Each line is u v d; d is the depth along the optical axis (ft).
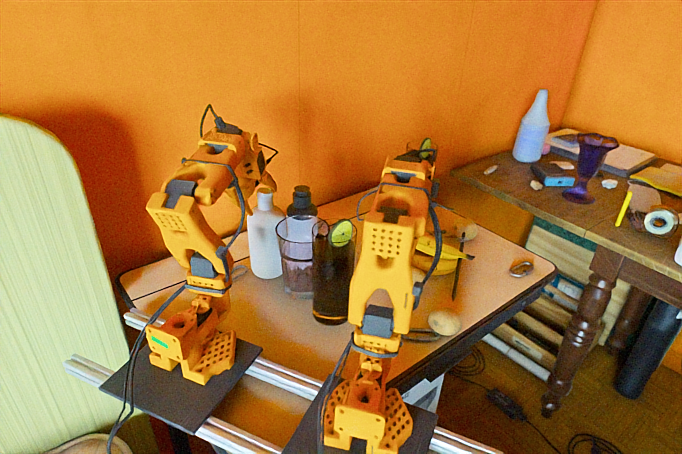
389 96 3.594
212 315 1.982
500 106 4.655
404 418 1.740
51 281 2.189
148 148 2.572
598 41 5.107
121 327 2.539
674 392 5.254
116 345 2.567
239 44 2.646
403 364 2.150
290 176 3.310
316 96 3.150
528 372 5.420
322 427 1.607
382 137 3.746
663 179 4.317
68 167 2.012
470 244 3.066
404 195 1.708
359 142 3.604
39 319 2.236
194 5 2.401
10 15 1.954
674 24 4.536
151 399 1.828
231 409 1.905
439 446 1.769
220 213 3.066
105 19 2.177
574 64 5.251
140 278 2.618
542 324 5.731
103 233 2.619
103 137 2.398
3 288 2.072
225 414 1.883
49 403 2.474
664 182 4.260
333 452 1.667
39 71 2.102
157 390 1.866
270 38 2.751
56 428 2.571
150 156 2.599
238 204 2.271
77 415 2.618
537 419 4.873
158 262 2.755
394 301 1.609
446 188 4.677
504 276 2.775
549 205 3.885
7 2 1.930
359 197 3.584
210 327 1.982
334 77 3.177
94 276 2.308
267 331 2.299
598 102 5.300
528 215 6.259
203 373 1.884
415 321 2.404
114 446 2.634
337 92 3.250
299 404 1.939
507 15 4.091
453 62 3.902
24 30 2.005
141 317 2.268
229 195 2.259
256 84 2.824
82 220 2.150
